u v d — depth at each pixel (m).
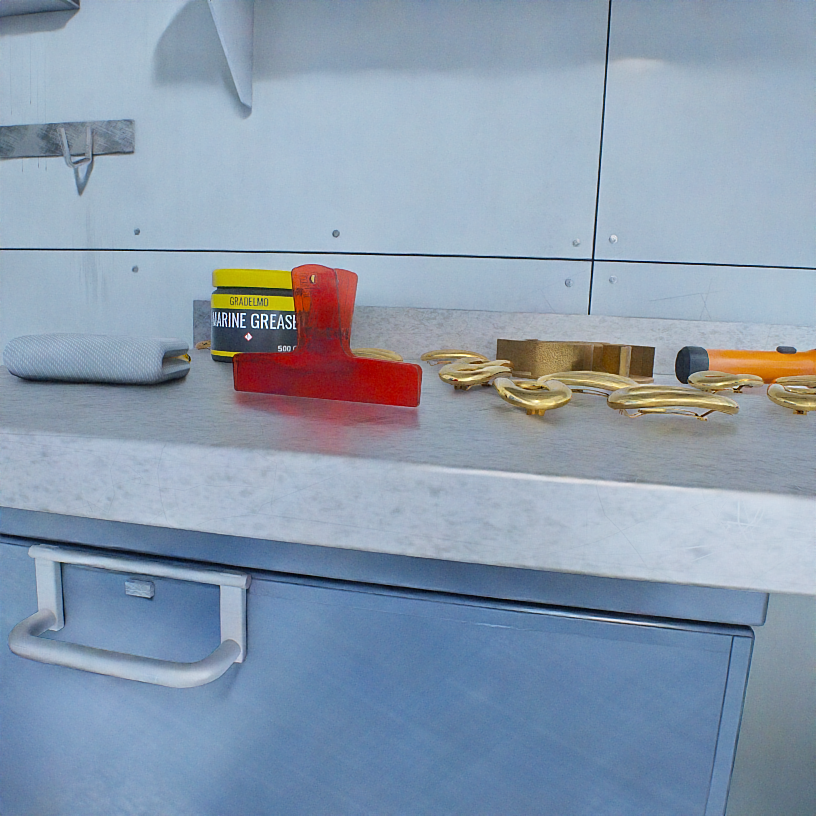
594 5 0.675
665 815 0.248
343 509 0.232
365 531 0.232
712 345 0.683
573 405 0.400
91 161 0.813
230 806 0.288
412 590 0.259
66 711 0.299
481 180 0.724
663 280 0.700
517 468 0.222
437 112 0.722
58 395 0.349
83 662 0.250
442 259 0.745
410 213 0.744
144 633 0.284
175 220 0.802
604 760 0.250
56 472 0.255
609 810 0.253
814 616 0.717
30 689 0.302
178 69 0.774
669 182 0.685
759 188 0.669
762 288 0.681
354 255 0.764
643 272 0.703
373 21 0.722
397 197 0.745
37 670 0.299
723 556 0.209
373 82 0.731
